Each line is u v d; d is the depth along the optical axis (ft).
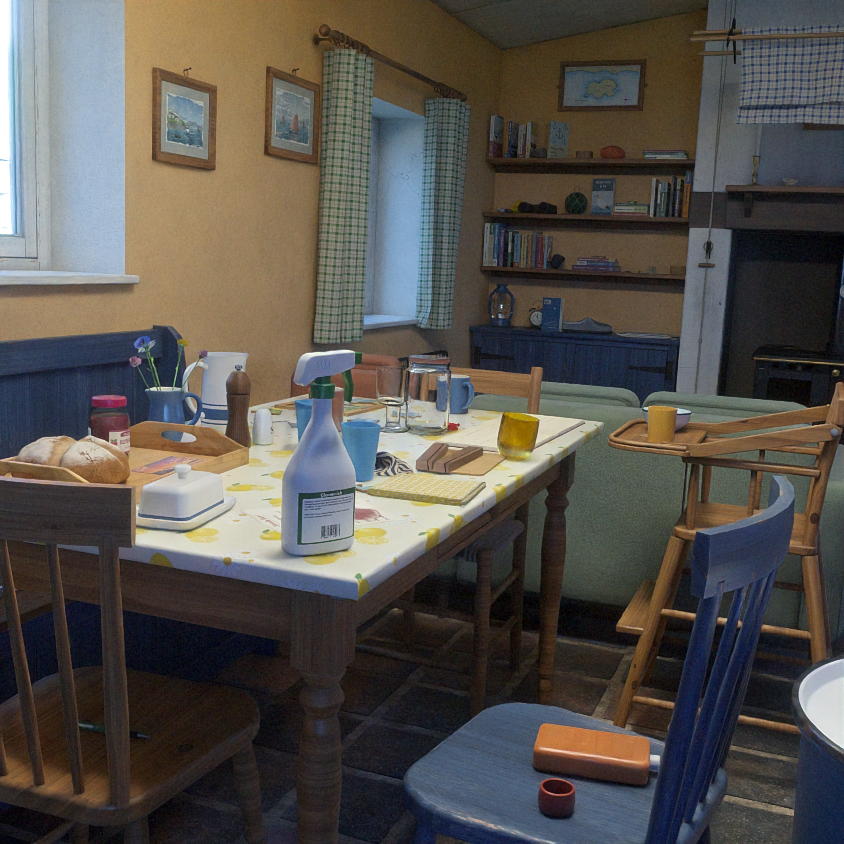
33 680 6.759
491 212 18.363
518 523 9.283
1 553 4.057
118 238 9.268
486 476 6.279
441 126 15.507
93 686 5.439
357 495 5.634
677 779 3.907
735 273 17.514
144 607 4.896
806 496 9.322
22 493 3.956
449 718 8.599
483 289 19.012
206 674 8.687
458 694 9.081
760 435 7.483
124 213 9.209
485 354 18.395
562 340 17.859
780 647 10.602
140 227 9.437
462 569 10.651
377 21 13.677
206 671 8.683
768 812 7.329
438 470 6.272
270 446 6.932
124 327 9.364
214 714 5.176
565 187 18.546
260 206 11.366
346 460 4.526
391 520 5.119
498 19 16.637
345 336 12.810
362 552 4.557
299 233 12.256
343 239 12.449
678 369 16.798
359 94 12.371
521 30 17.438
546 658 8.793
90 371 8.871
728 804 7.414
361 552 4.557
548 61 18.362
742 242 17.532
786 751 8.279
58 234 9.503
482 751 4.914
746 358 17.757
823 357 15.820
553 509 8.573
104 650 4.097
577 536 10.136
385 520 5.114
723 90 15.888
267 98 11.220
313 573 4.244
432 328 15.975
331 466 4.461
